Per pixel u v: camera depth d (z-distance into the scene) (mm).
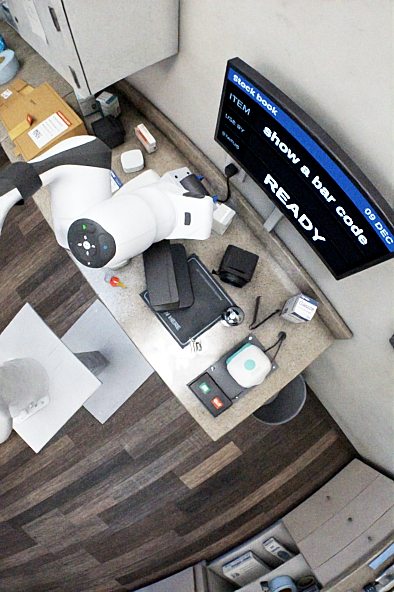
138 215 404
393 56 243
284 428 1791
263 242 962
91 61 477
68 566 1570
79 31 386
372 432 1223
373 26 227
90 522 1646
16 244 1858
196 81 646
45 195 970
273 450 1771
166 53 578
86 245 387
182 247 935
